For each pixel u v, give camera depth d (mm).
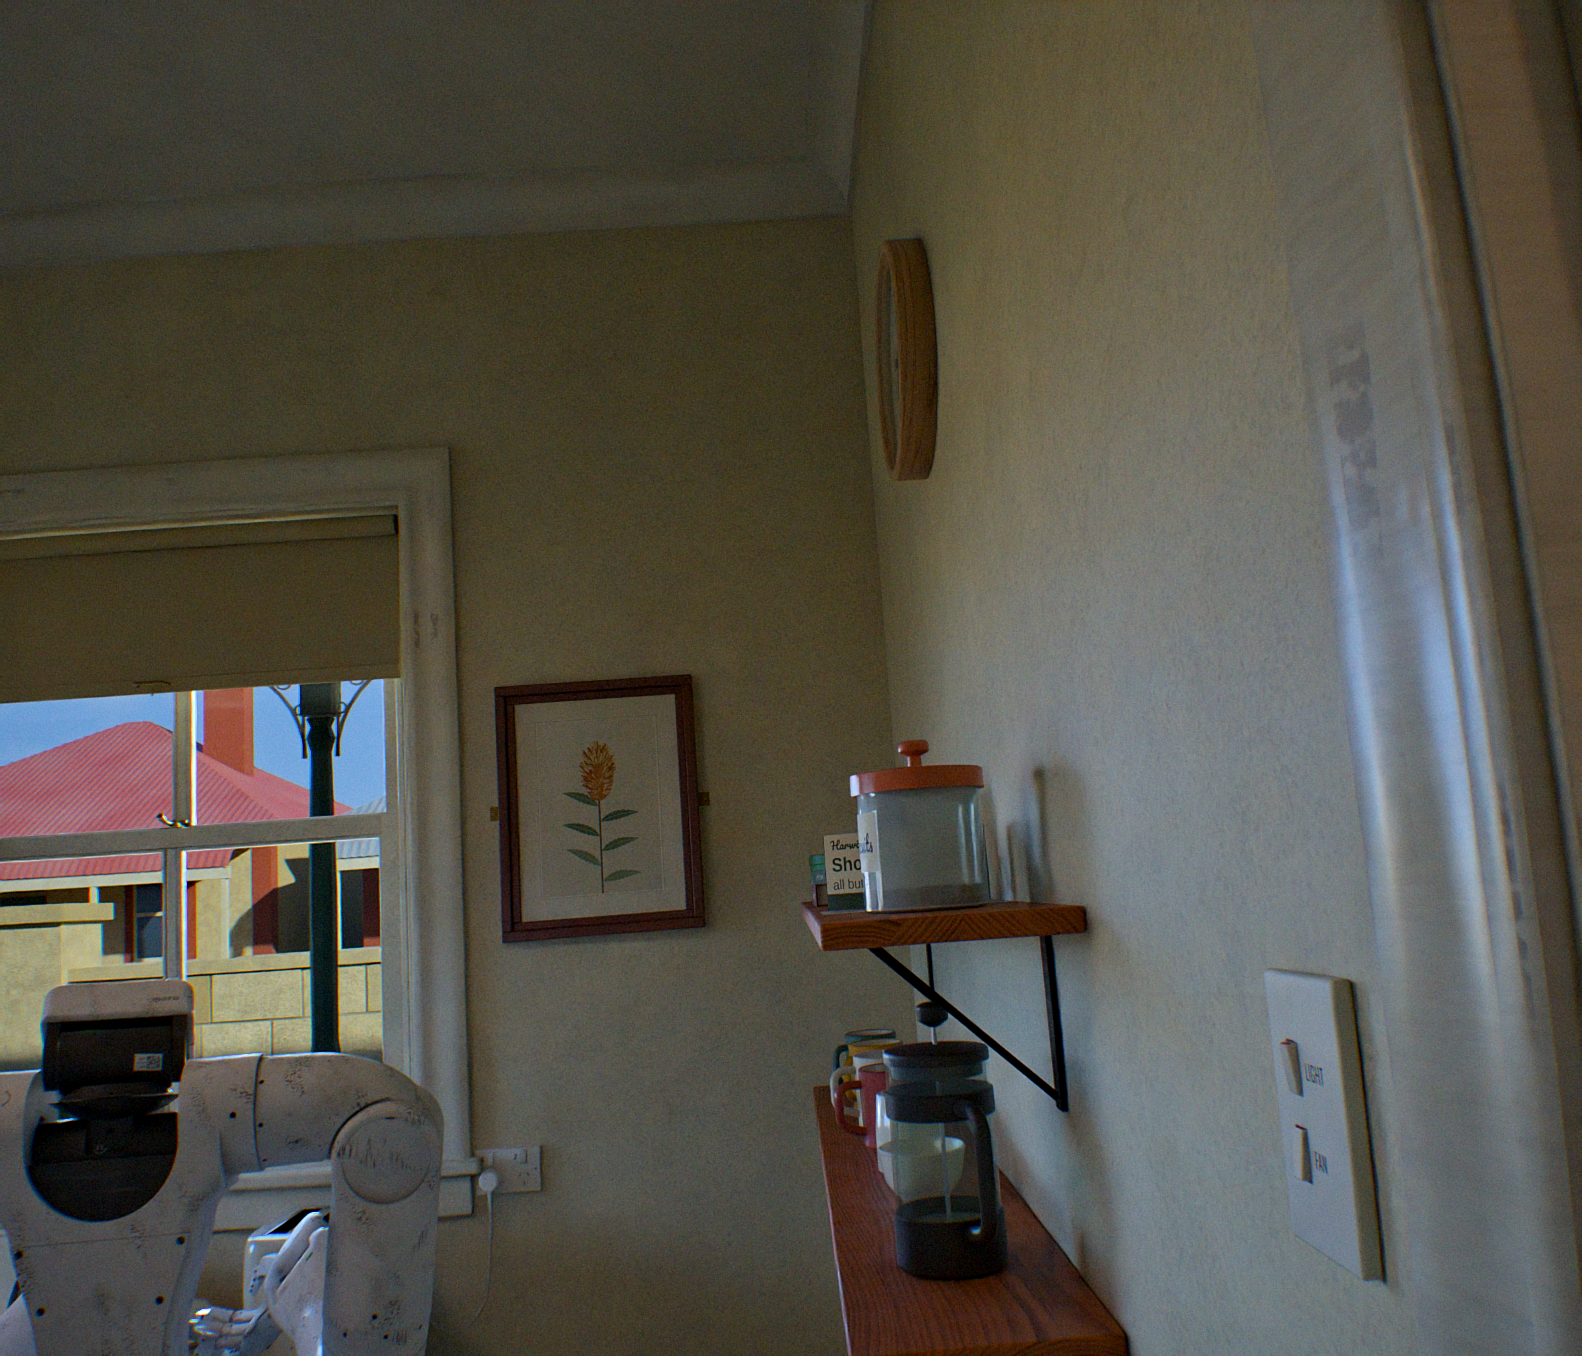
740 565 2477
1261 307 560
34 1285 1025
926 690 1853
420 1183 1132
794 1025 2350
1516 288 383
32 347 2508
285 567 2501
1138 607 771
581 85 2245
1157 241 694
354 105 2248
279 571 2500
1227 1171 679
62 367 2503
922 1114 1088
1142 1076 834
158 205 2482
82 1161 1067
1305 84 464
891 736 2434
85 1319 1027
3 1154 1046
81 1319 1027
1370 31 415
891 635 2328
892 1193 1378
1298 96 468
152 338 2516
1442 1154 412
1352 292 446
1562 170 390
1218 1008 676
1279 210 491
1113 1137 923
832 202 2580
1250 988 627
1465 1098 405
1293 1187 563
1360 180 438
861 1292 1053
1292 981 551
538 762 2397
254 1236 1996
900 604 2136
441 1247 2277
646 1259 2283
